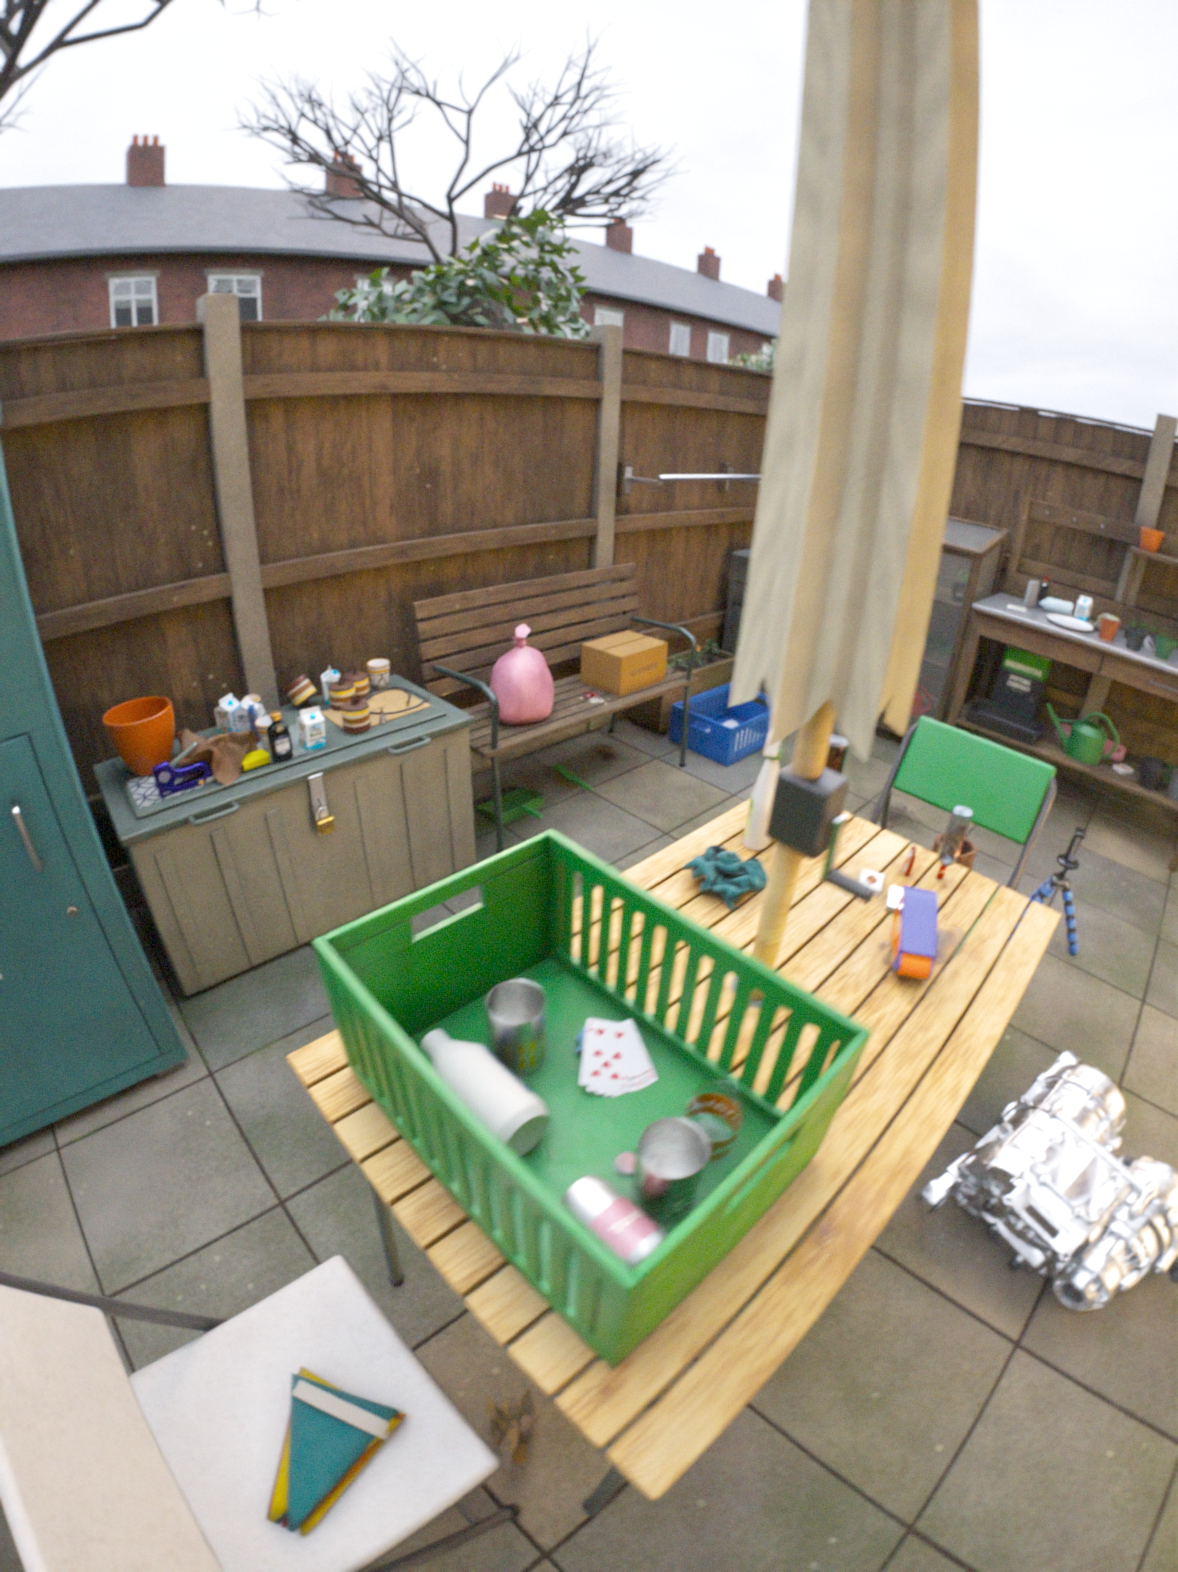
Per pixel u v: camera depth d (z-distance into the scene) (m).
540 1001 0.857
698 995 1.005
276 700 2.240
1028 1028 1.797
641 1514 0.817
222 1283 1.123
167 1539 0.361
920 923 1.041
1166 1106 1.491
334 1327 0.752
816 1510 0.803
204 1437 0.588
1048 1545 0.664
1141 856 2.604
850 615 0.656
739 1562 0.735
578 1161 0.745
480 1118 0.722
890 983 1.024
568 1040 0.908
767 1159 0.539
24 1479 0.308
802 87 0.480
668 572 3.487
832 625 0.666
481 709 2.631
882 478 0.593
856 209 0.480
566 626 3.138
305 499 2.079
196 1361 0.674
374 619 2.442
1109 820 2.875
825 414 0.570
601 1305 0.482
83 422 1.509
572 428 2.709
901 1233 1.285
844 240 0.493
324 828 1.881
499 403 2.426
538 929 1.006
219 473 1.809
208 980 1.811
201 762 1.690
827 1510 0.801
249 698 2.004
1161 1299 1.033
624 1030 0.881
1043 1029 1.789
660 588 3.496
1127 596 2.695
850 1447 0.898
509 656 2.441
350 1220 1.294
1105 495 2.695
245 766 1.766
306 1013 1.808
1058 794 3.088
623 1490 0.856
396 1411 0.645
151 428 1.650
